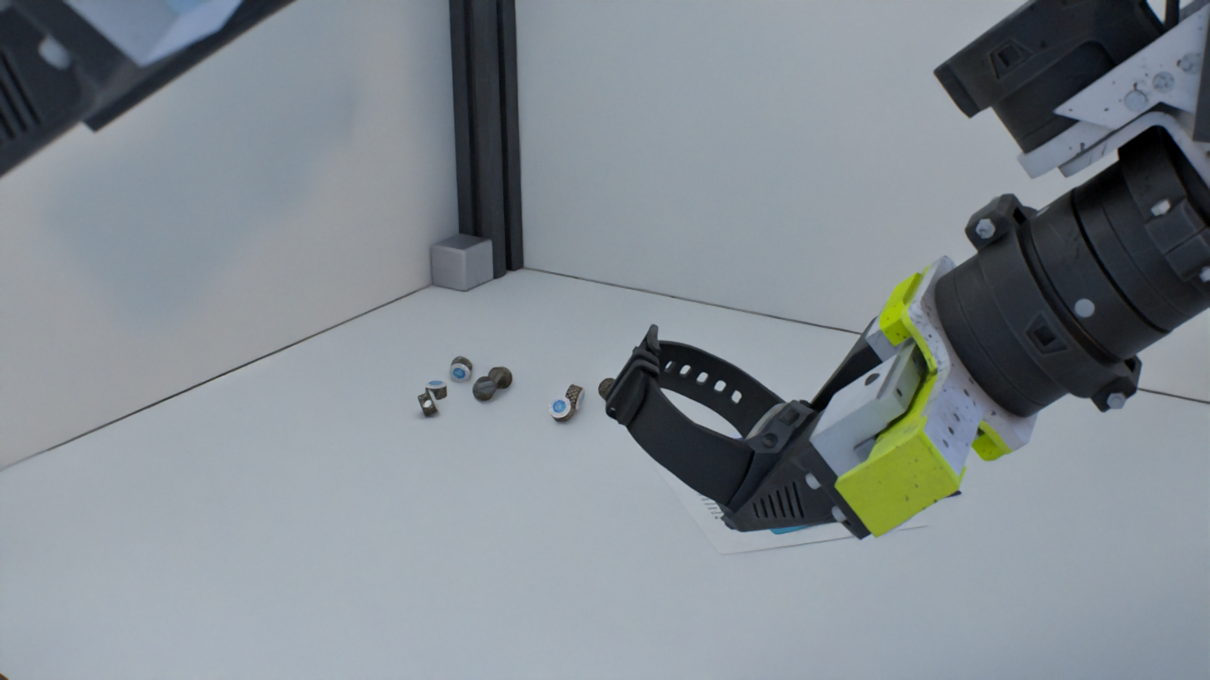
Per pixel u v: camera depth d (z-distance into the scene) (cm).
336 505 96.1
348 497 97.0
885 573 88.4
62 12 32.9
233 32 42.8
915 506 61.2
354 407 107.9
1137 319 63.9
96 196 102.8
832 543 91.3
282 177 114.1
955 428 62.8
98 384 105.2
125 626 84.9
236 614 85.8
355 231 120.2
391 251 123.4
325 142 116.6
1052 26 61.6
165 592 87.9
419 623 84.8
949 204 111.5
